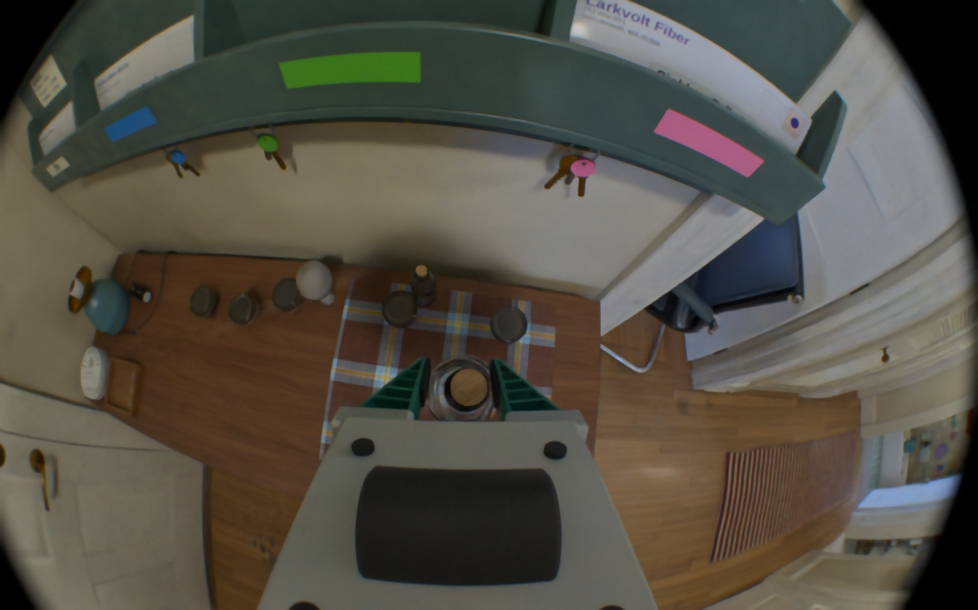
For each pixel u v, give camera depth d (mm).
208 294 508
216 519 1088
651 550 1203
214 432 488
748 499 1274
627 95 168
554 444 85
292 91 184
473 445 87
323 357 543
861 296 486
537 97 188
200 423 488
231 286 561
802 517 1233
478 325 576
